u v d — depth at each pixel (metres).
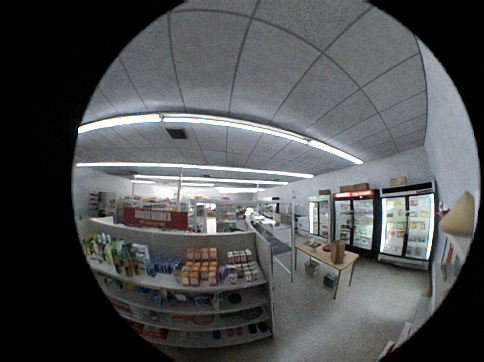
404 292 0.613
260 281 0.757
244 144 2.133
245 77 0.753
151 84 0.451
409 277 0.823
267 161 3.222
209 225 6.560
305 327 0.739
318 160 3.145
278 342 0.534
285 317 0.954
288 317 0.951
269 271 0.780
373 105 0.914
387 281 1.072
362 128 1.435
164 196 9.685
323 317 0.855
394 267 1.330
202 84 0.721
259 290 0.892
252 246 1.143
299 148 2.382
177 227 0.842
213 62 0.531
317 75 0.722
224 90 0.865
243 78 0.761
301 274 2.076
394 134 1.353
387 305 0.599
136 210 0.631
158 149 1.730
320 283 1.669
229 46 0.426
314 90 0.908
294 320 0.885
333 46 0.409
